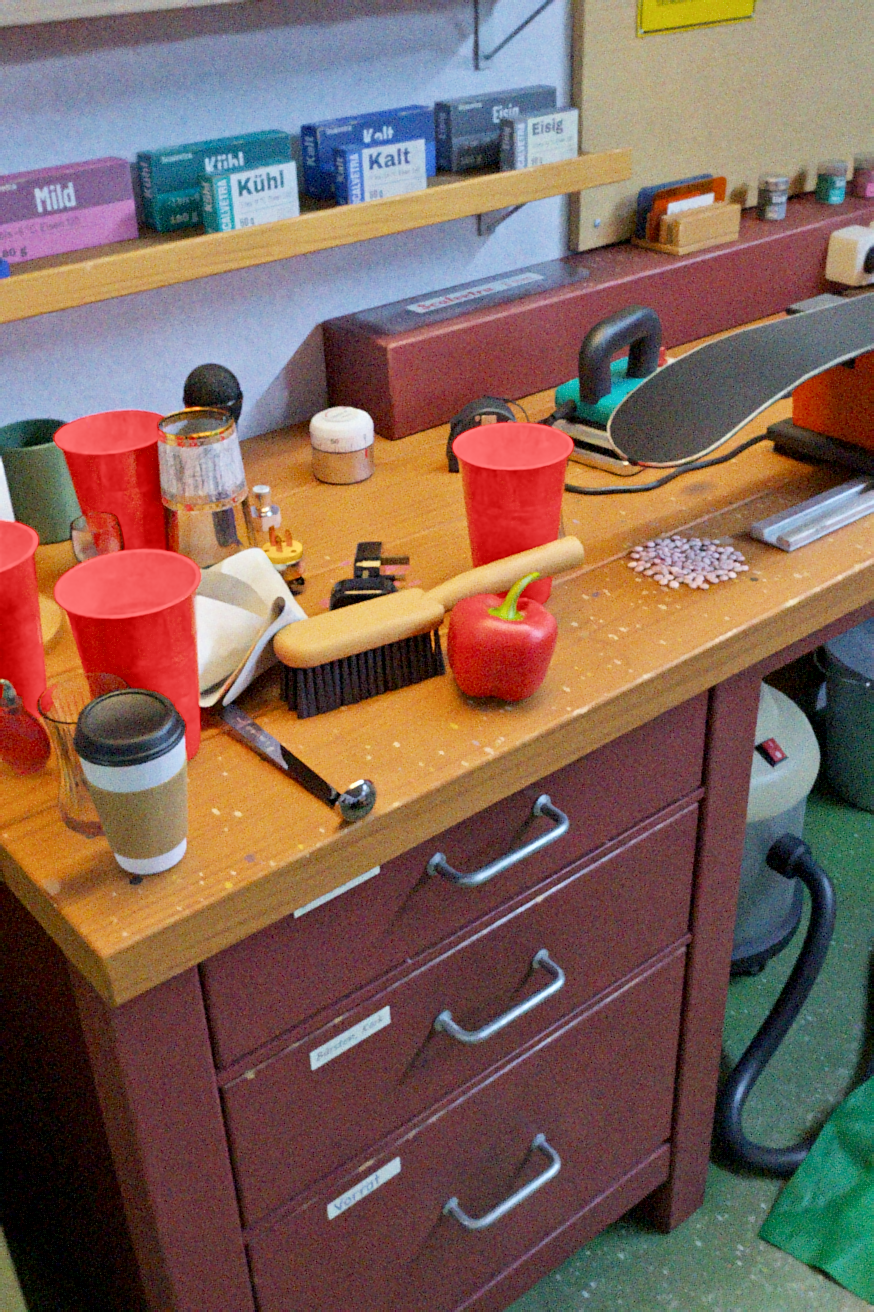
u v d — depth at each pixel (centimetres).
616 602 113.0
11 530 97.9
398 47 139.8
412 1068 112.9
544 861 113.4
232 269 121.4
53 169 118.6
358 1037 106.4
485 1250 133.1
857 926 202.7
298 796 91.4
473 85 147.7
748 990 192.3
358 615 100.4
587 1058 131.1
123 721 80.6
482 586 103.4
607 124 159.5
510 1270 138.5
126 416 116.3
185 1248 102.3
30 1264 158.4
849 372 129.3
